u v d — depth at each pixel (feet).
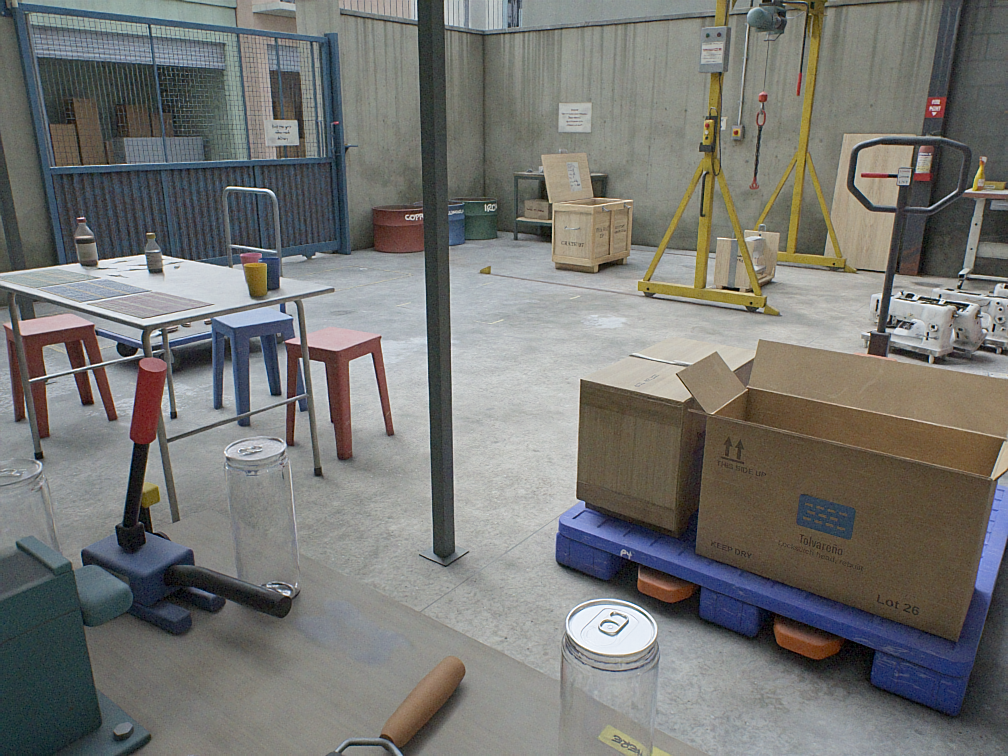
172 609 2.615
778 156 24.785
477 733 2.166
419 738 2.147
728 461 6.599
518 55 29.617
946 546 5.702
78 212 19.289
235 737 2.148
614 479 7.369
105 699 2.251
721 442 6.594
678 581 6.992
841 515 6.120
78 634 2.044
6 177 12.069
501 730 2.177
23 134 18.197
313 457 9.658
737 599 6.605
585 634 1.668
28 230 18.671
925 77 21.862
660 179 27.388
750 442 6.434
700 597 6.837
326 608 2.723
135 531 2.703
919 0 21.501
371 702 2.281
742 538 6.699
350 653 2.492
